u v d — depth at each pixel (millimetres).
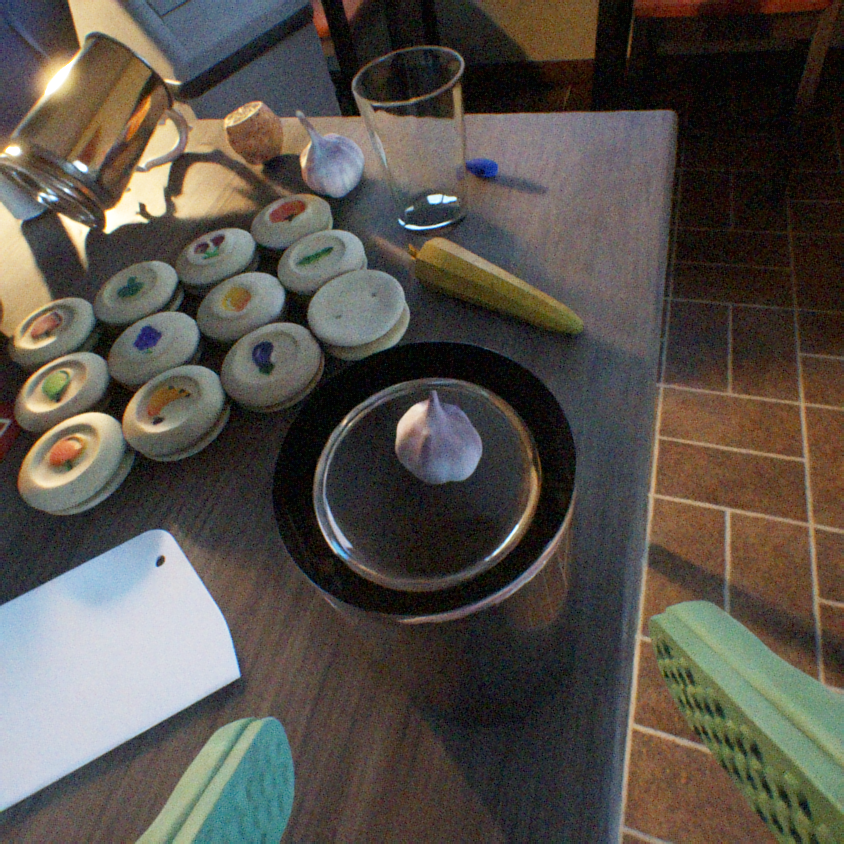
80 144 437
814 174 1460
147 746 241
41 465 324
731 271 1317
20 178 471
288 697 242
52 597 289
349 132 522
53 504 308
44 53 1252
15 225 533
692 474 1044
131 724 245
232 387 333
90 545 306
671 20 1199
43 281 468
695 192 1503
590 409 299
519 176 433
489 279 337
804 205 1401
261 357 341
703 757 795
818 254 1299
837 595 883
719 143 1608
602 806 201
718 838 742
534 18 1824
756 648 74
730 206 1447
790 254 1315
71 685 260
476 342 342
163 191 520
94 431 331
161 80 478
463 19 1892
